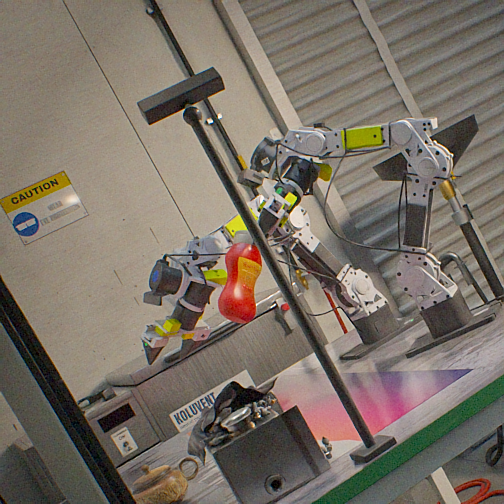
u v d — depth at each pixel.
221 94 3.721
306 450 1.519
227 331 3.084
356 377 2.122
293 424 1.512
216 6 3.723
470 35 4.161
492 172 4.155
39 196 3.417
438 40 4.077
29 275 3.390
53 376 1.269
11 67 3.401
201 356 3.046
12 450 3.336
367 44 3.951
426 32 4.071
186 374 3.023
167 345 3.299
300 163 2.011
